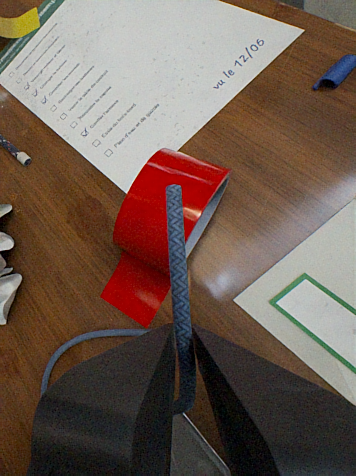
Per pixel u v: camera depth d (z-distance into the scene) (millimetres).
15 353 334
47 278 339
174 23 344
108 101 359
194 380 113
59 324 319
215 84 306
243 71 296
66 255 335
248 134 281
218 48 314
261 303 245
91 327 303
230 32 312
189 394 117
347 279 225
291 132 266
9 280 357
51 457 61
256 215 262
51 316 325
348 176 240
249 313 247
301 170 255
